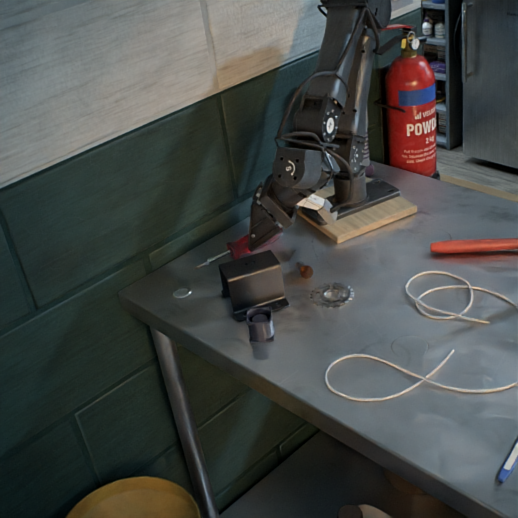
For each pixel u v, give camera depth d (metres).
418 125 1.637
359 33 1.295
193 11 1.253
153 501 1.358
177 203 1.360
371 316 1.173
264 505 1.713
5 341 1.192
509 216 1.380
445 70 3.477
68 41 1.109
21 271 1.176
